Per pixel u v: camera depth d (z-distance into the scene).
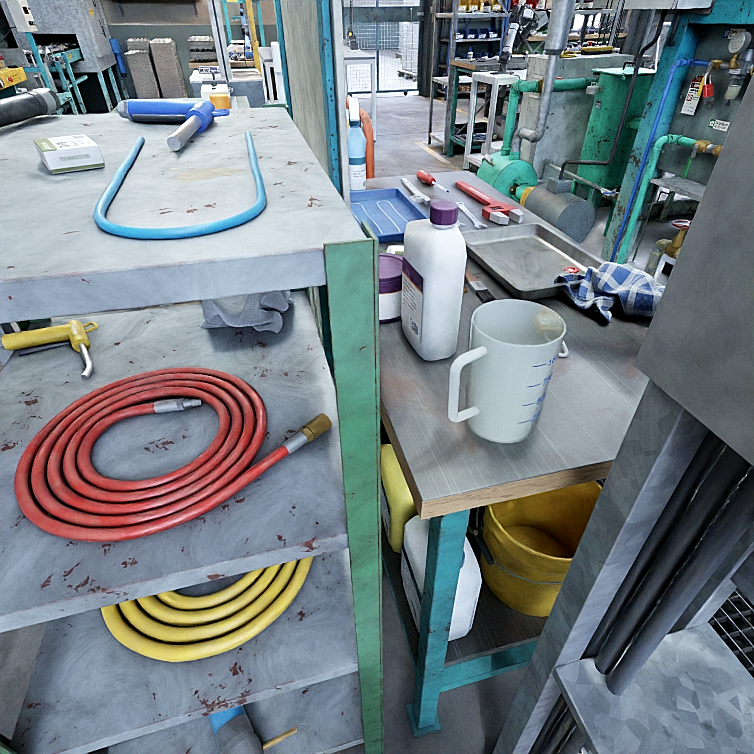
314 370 0.804
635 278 0.824
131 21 7.005
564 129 3.362
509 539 0.956
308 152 0.566
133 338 0.887
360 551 0.574
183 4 7.034
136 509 0.569
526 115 3.436
